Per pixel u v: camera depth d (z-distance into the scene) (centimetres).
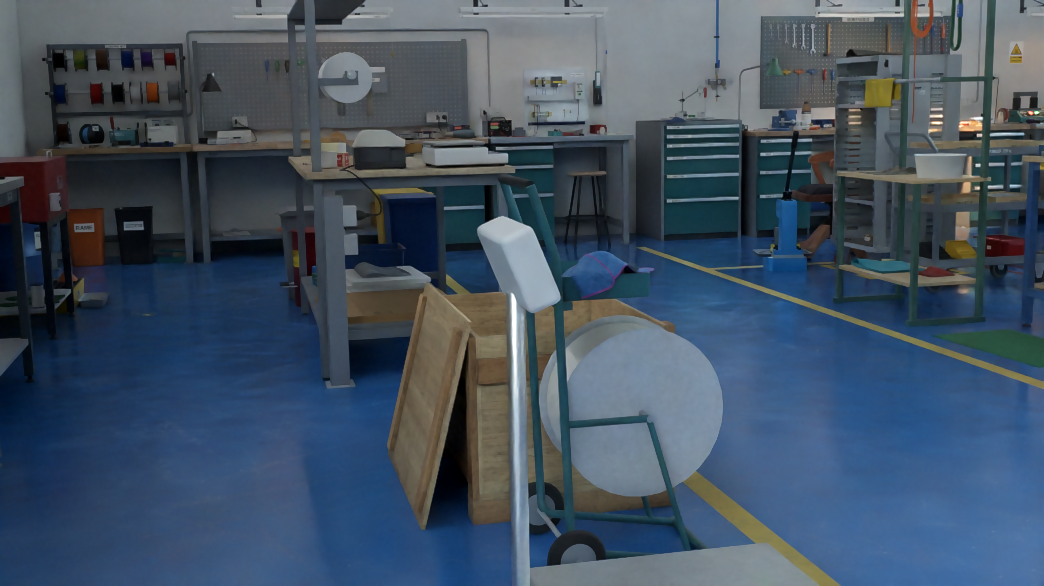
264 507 354.5
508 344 237.6
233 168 986.5
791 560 305.8
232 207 991.0
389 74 996.3
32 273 704.2
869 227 838.0
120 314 696.7
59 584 299.6
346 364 504.6
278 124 982.1
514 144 963.2
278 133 990.4
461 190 957.3
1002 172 1060.7
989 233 1017.1
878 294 696.3
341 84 501.8
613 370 294.3
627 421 291.0
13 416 466.8
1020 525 327.5
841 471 377.8
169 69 963.5
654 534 326.1
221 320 670.3
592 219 978.2
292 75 659.7
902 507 343.7
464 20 1010.9
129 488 374.8
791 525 330.9
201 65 961.6
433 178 515.6
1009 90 1137.1
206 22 964.5
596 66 1041.1
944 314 645.1
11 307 629.7
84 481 382.9
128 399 490.7
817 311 661.8
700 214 1012.0
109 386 514.6
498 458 334.5
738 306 682.7
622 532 328.1
